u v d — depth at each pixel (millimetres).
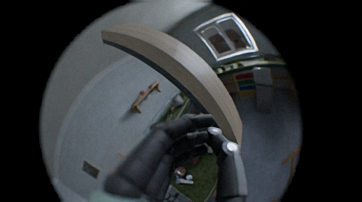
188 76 160
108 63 643
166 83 1522
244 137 883
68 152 367
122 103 1031
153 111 1370
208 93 173
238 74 848
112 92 907
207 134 84
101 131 837
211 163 401
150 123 1311
